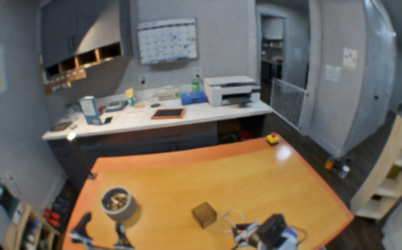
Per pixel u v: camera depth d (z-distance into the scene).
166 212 0.587
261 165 0.836
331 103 1.654
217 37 1.401
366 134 1.685
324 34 1.479
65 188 1.282
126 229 0.477
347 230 0.624
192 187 0.729
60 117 1.375
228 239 0.455
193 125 1.083
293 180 0.686
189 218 0.560
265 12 3.283
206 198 0.661
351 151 1.598
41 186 0.887
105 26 0.892
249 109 1.129
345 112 1.404
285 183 0.680
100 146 1.015
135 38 1.257
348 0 0.804
